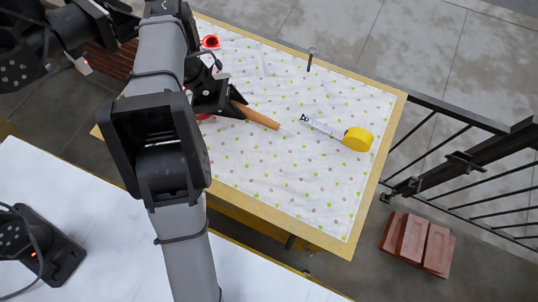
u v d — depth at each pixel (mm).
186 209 309
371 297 1337
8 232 420
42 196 558
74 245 516
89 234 532
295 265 1385
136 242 528
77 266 512
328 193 582
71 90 1742
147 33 363
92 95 1731
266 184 588
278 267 515
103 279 504
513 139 758
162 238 315
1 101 1708
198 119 634
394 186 1390
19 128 1643
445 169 1040
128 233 534
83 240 528
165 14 385
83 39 452
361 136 565
